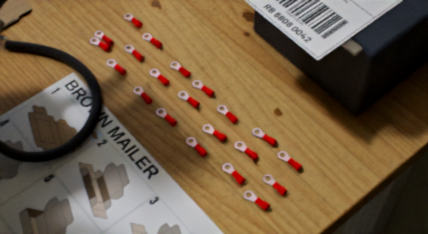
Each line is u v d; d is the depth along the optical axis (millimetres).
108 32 567
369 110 521
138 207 471
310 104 524
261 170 489
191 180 484
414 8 481
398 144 502
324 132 509
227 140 504
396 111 520
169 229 461
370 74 474
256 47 558
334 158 495
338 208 471
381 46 460
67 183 482
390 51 470
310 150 499
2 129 509
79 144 496
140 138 505
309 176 486
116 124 512
